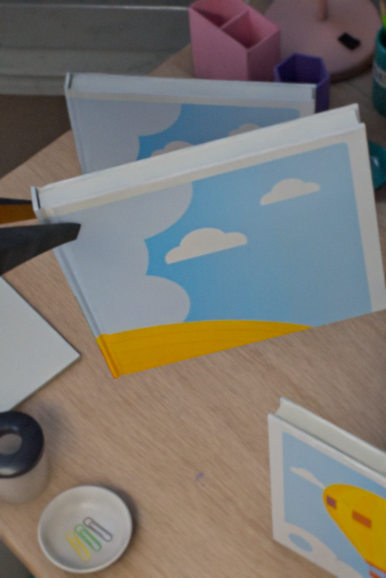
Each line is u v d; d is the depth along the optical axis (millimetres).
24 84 2379
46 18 2335
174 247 973
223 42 1440
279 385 1318
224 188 931
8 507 1267
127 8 2300
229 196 938
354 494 1068
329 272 1029
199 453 1285
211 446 1288
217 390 1319
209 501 1258
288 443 1071
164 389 1324
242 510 1251
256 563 1223
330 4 1550
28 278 1403
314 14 1533
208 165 911
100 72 2360
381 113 1482
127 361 1077
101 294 1002
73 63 2375
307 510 1143
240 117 1248
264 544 1232
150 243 964
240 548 1232
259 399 1311
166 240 965
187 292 1018
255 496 1258
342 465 1043
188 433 1297
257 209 955
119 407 1316
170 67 1544
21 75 2390
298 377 1322
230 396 1315
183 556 1231
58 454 1293
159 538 1242
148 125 1271
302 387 1315
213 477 1271
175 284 1008
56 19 2335
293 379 1321
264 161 916
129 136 1287
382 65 1426
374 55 1522
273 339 1346
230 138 919
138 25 2330
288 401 1061
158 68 1545
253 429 1295
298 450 1069
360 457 1035
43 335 1357
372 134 1475
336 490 1082
